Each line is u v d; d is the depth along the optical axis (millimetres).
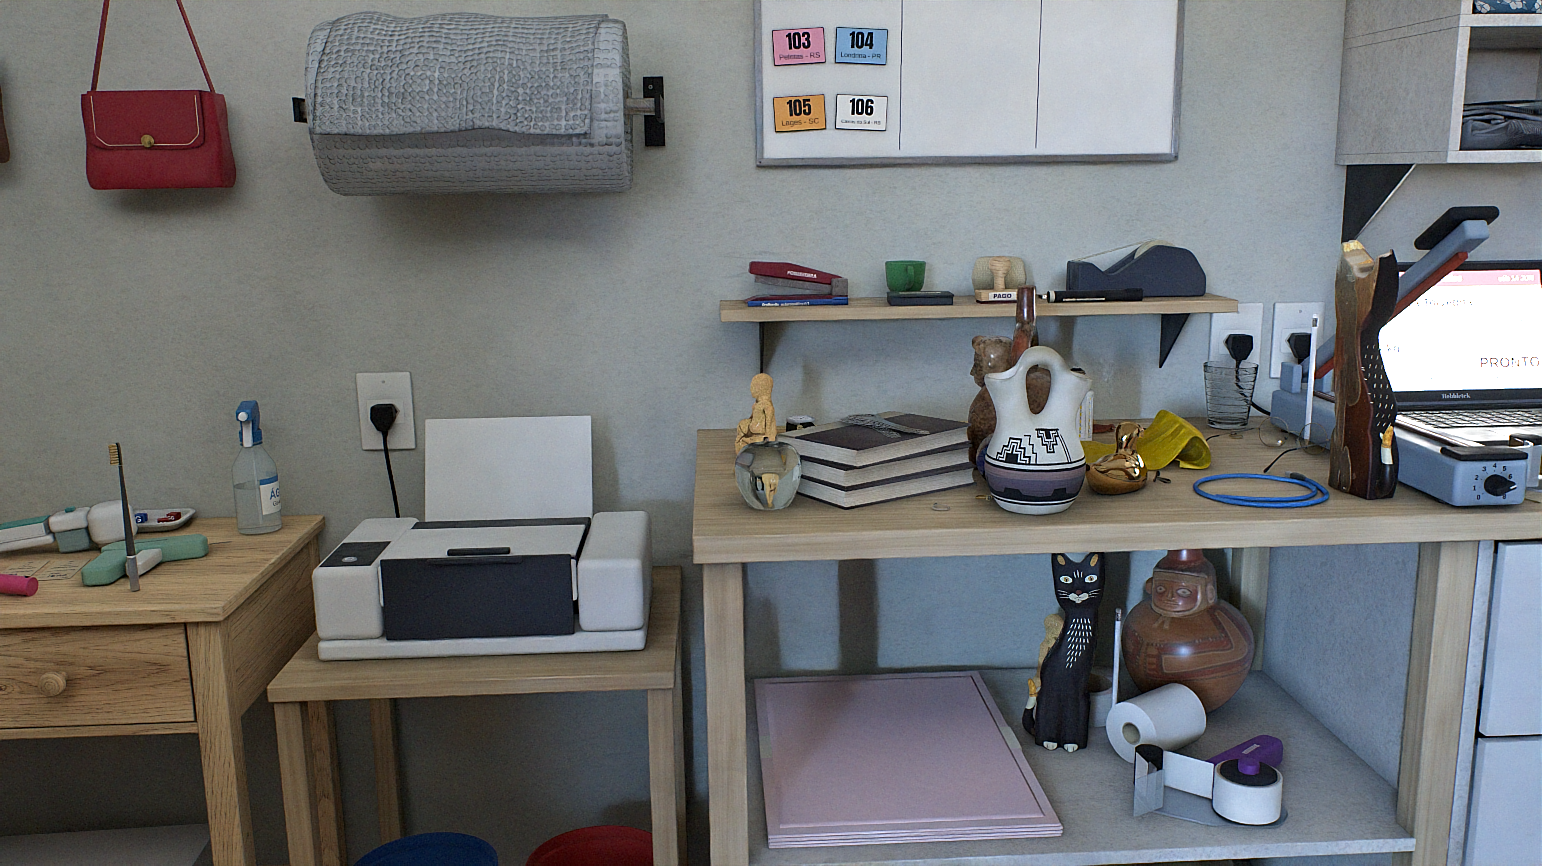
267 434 1978
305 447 1985
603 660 1653
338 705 2073
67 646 1590
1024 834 1576
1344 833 1575
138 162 1803
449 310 1956
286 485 1996
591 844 1960
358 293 1943
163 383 1953
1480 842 1550
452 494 1910
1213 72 1951
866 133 1927
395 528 1820
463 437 1920
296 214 1914
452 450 1917
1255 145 1977
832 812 1609
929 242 1978
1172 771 1681
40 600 1604
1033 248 1989
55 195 1888
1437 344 1978
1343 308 1543
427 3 1865
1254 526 1446
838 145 1928
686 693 2104
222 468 1984
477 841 1931
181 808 2093
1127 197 1982
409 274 1941
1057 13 1908
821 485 1550
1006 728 1846
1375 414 1509
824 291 1927
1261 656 2086
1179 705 1772
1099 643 2130
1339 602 1828
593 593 1660
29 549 1830
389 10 1864
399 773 2082
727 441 1914
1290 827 1591
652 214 1945
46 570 1726
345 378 1968
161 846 1924
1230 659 1856
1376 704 1732
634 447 2016
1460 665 1518
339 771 2096
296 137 1892
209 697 1612
